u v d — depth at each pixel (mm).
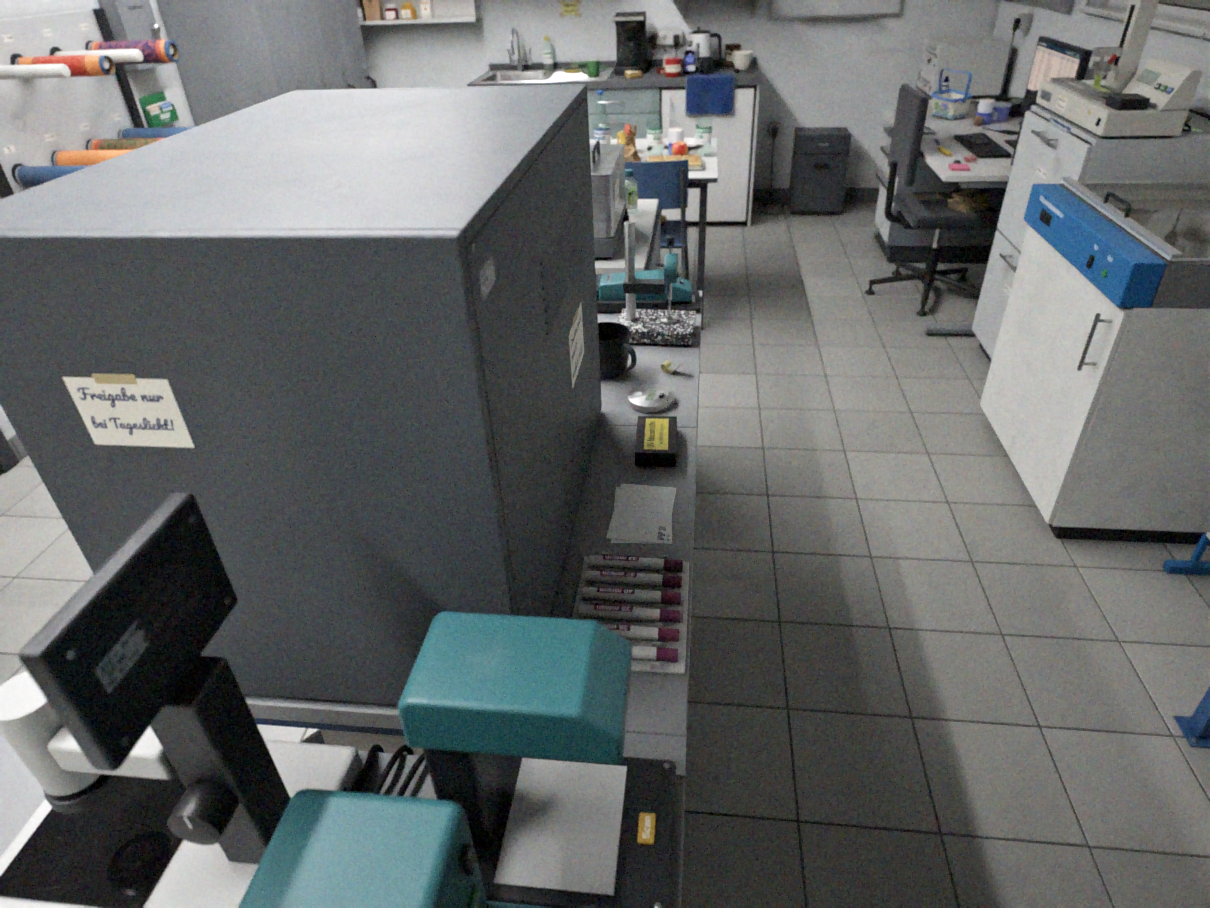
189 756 620
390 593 790
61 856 723
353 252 584
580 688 593
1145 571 2294
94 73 2902
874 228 4994
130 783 785
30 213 659
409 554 755
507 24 5112
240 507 746
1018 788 1736
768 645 2111
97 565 818
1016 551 2388
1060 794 1720
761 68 5084
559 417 1007
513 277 736
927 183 4194
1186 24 2889
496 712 582
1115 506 2322
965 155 3509
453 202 638
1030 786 1739
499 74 5148
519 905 670
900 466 2786
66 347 664
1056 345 2368
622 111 4791
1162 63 2503
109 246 604
